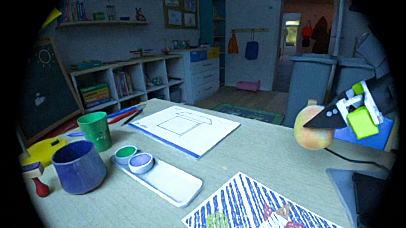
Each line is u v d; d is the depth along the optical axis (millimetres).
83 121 397
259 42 3176
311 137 247
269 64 3240
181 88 2655
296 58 962
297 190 287
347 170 307
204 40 3200
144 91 2008
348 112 182
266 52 3181
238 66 3607
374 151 369
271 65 3226
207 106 2718
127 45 2061
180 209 263
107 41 1836
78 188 267
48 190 274
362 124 156
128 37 2043
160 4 2299
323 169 330
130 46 2100
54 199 269
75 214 246
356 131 162
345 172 303
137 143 442
